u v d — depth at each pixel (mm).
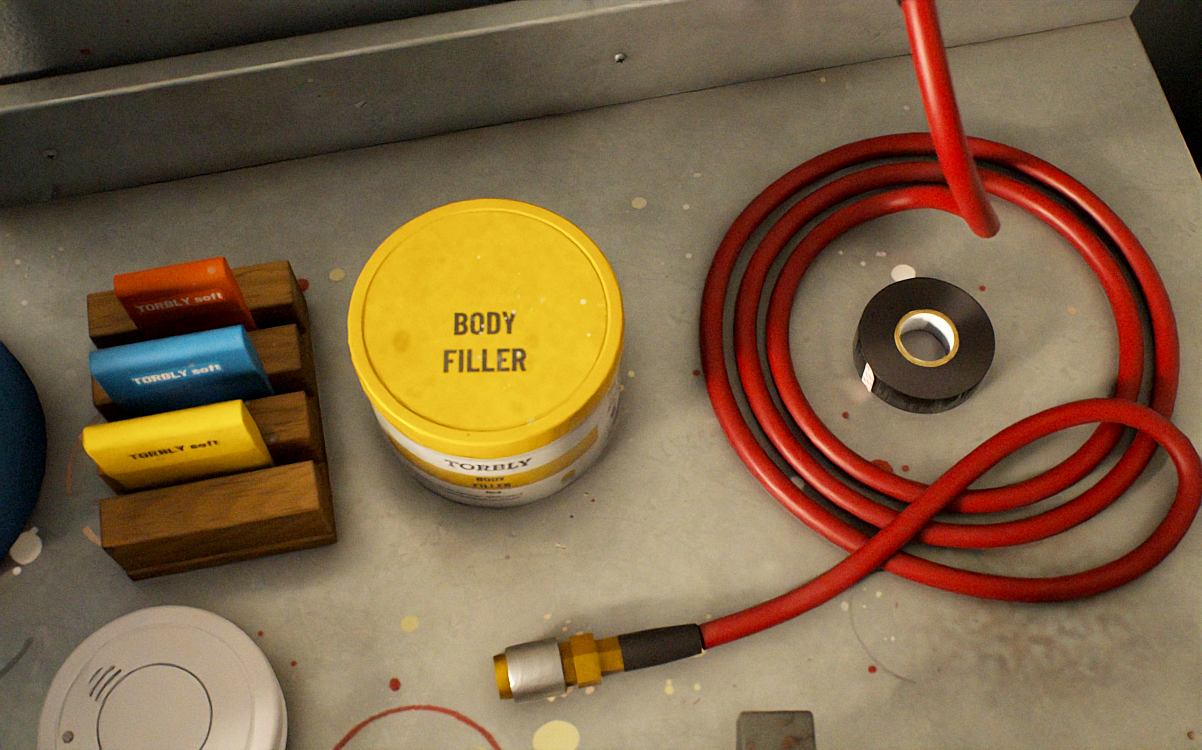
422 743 674
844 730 673
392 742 674
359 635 695
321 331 763
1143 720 673
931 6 533
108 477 682
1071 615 694
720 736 673
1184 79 971
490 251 678
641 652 670
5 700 685
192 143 774
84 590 707
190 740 640
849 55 817
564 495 723
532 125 813
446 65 755
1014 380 745
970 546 701
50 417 745
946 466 726
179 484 676
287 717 680
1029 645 688
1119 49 828
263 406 691
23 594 706
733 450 731
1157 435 710
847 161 790
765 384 736
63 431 741
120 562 684
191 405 694
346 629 697
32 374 755
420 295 669
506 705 681
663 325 761
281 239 786
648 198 793
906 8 535
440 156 806
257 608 702
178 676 652
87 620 701
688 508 719
